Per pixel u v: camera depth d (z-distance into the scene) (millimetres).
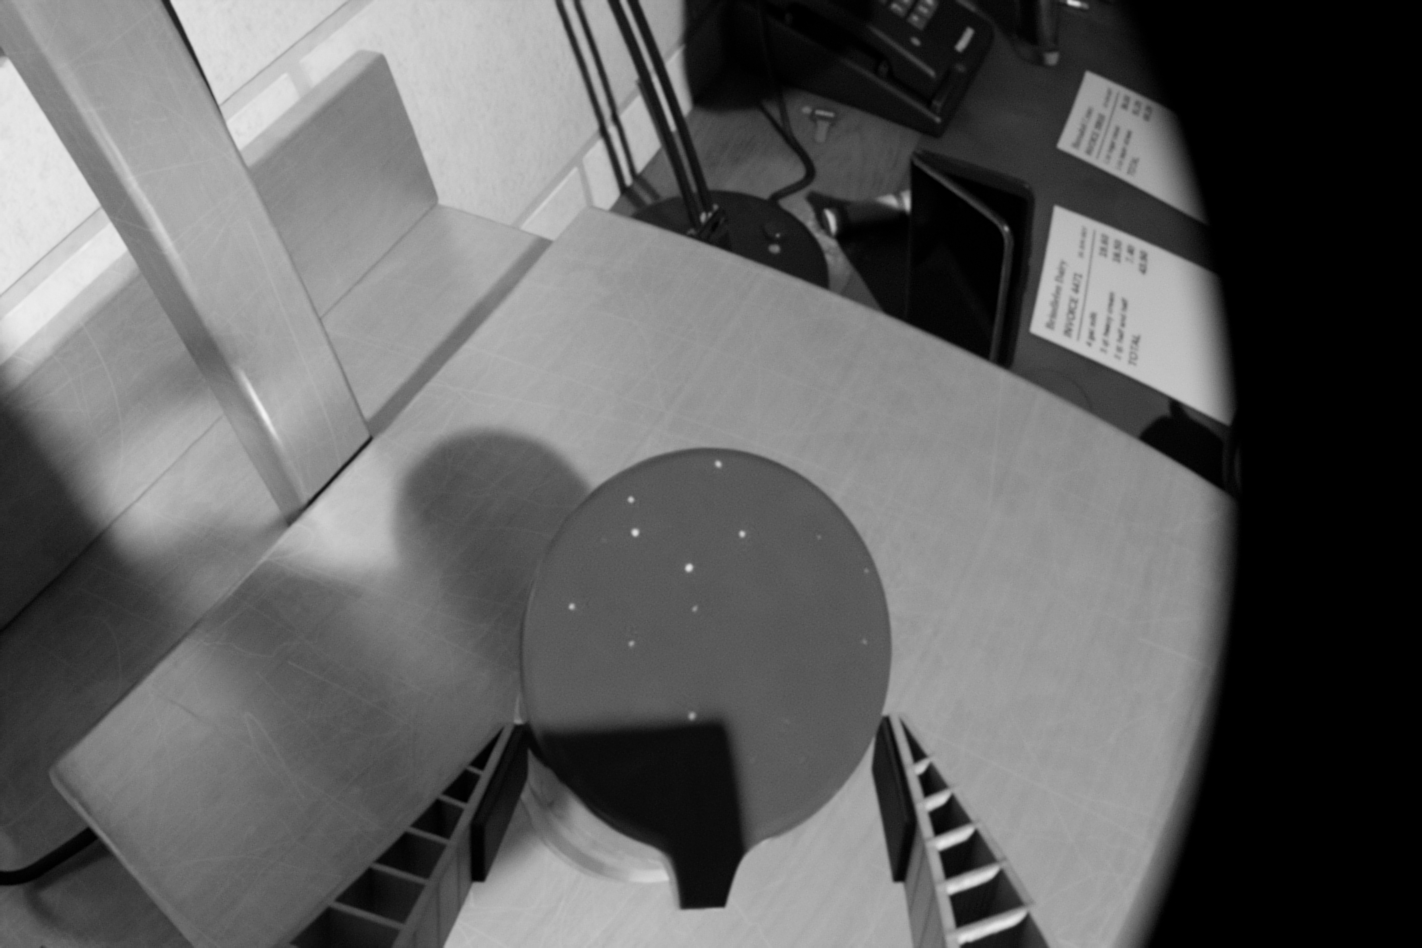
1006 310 393
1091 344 386
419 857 128
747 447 279
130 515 515
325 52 494
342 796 284
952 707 196
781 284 306
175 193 300
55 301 475
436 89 544
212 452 515
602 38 606
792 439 271
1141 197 397
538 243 490
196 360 361
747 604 124
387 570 325
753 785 114
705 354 308
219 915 279
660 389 310
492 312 372
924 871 84
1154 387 343
